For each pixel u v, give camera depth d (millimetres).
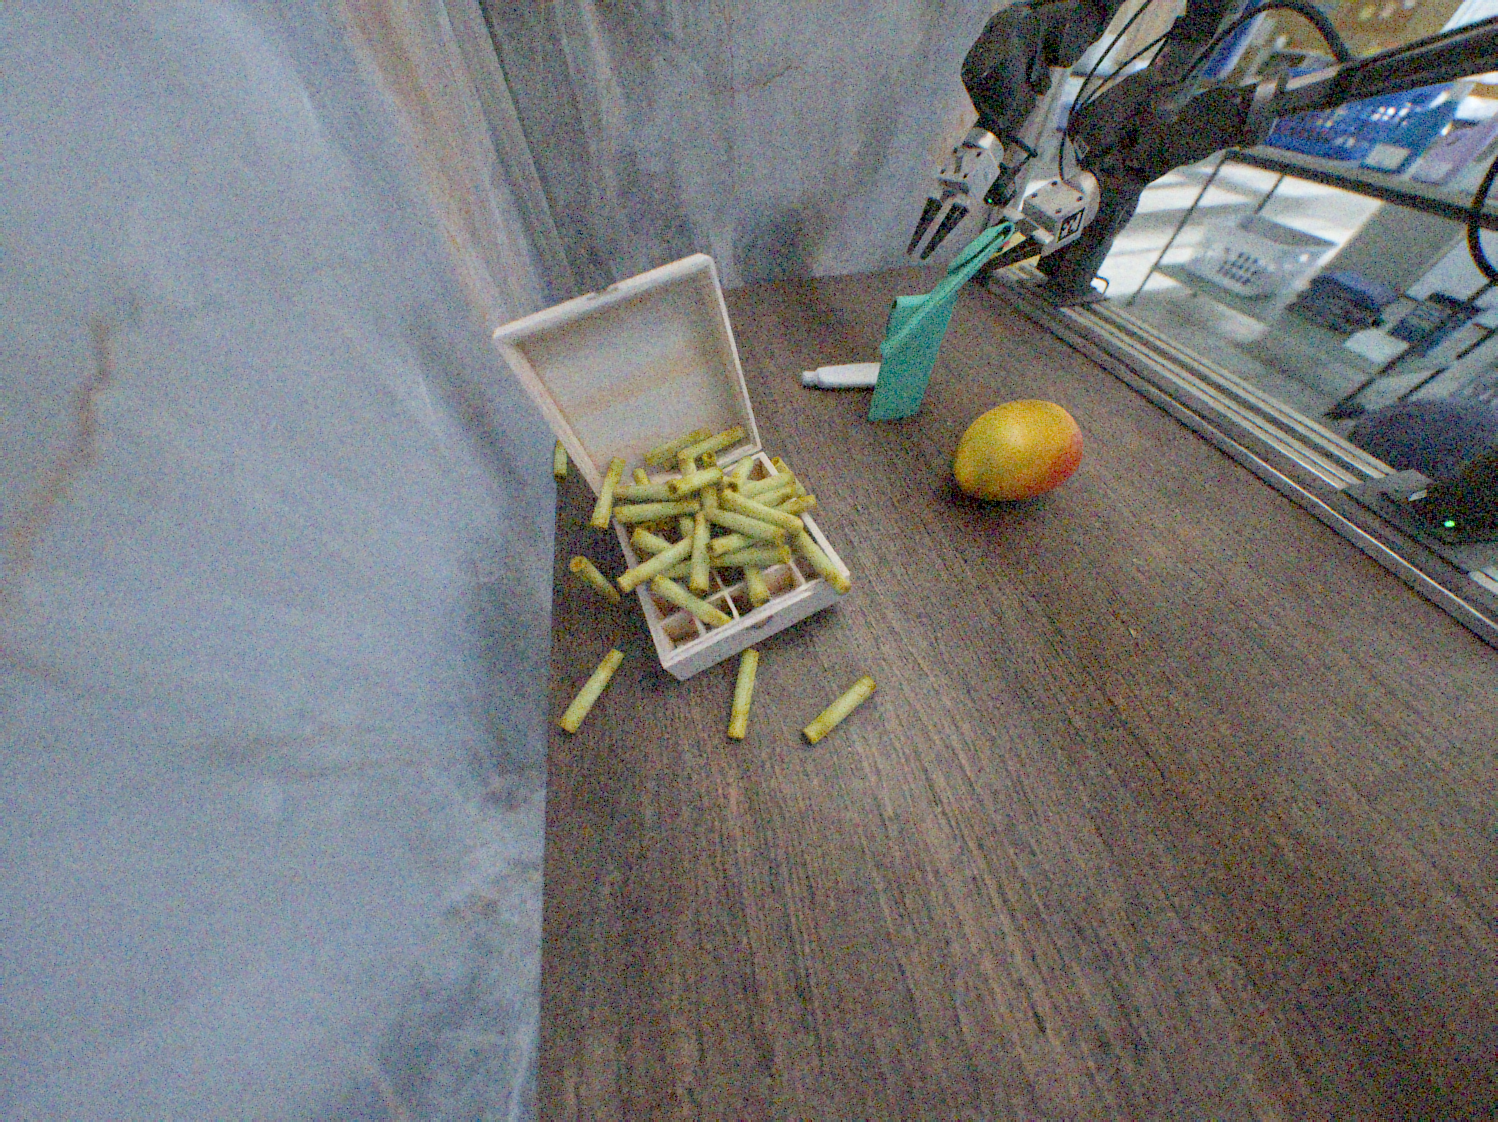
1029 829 310
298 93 229
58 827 95
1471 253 334
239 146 184
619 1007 256
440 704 235
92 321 121
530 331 308
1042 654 394
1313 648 393
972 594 435
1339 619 411
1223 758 336
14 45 115
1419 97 1803
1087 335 716
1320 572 446
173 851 113
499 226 548
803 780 332
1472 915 272
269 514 163
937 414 625
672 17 598
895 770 336
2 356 102
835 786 329
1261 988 255
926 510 507
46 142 119
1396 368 1910
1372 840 300
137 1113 95
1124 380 674
